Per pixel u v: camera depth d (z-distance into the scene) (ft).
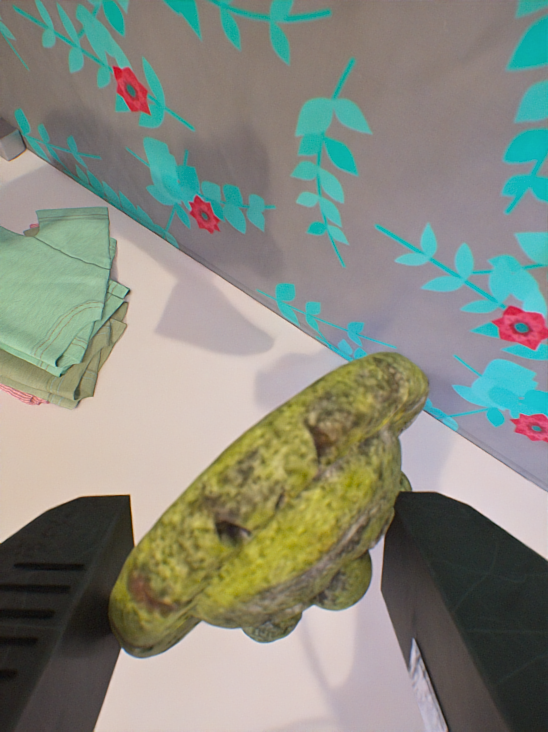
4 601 0.222
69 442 1.292
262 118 1.006
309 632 1.168
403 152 0.875
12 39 1.305
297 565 0.223
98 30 1.093
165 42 1.007
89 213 1.627
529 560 0.251
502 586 0.232
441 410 1.423
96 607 0.247
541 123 0.710
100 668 0.253
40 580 0.235
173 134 1.208
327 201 1.072
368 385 0.227
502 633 0.204
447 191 0.881
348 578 0.276
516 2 0.623
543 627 0.208
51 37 1.205
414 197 0.932
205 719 1.065
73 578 0.236
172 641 0.278
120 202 1.623
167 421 1.354
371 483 0.240
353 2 0.737
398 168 0.905
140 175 1.432
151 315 1.498
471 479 1.401
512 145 0.756
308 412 0.211
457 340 1.160
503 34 0.657
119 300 1.456
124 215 1.658
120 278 1.543
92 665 0.241
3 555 0.254
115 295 1.472
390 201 0.972
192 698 1.078
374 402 0.223
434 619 0.234
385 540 0.324
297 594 0.240
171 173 1.334
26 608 0.218
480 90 0.725
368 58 0.787
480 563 0.248
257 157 1.097
